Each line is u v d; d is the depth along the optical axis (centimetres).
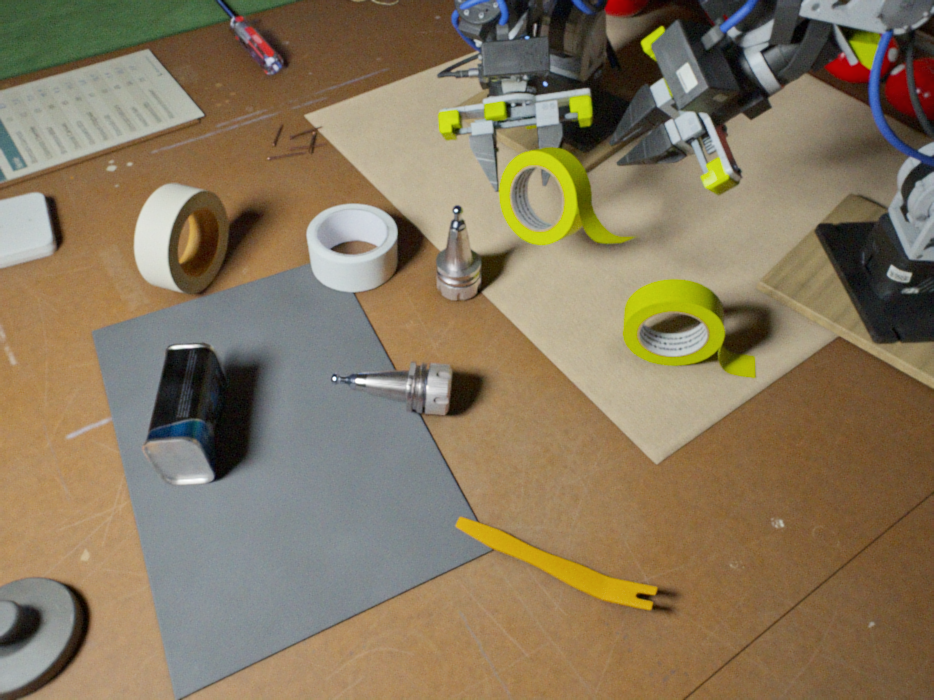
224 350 78.3
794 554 65.0
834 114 107.3
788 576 63.7
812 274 84.9
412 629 60.4
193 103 106.9
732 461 70.8
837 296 82.8
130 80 110.3
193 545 64.6
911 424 73.7
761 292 84.8
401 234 90.6
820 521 67.0
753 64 63.7
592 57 96.5
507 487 68.7
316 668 58.5
